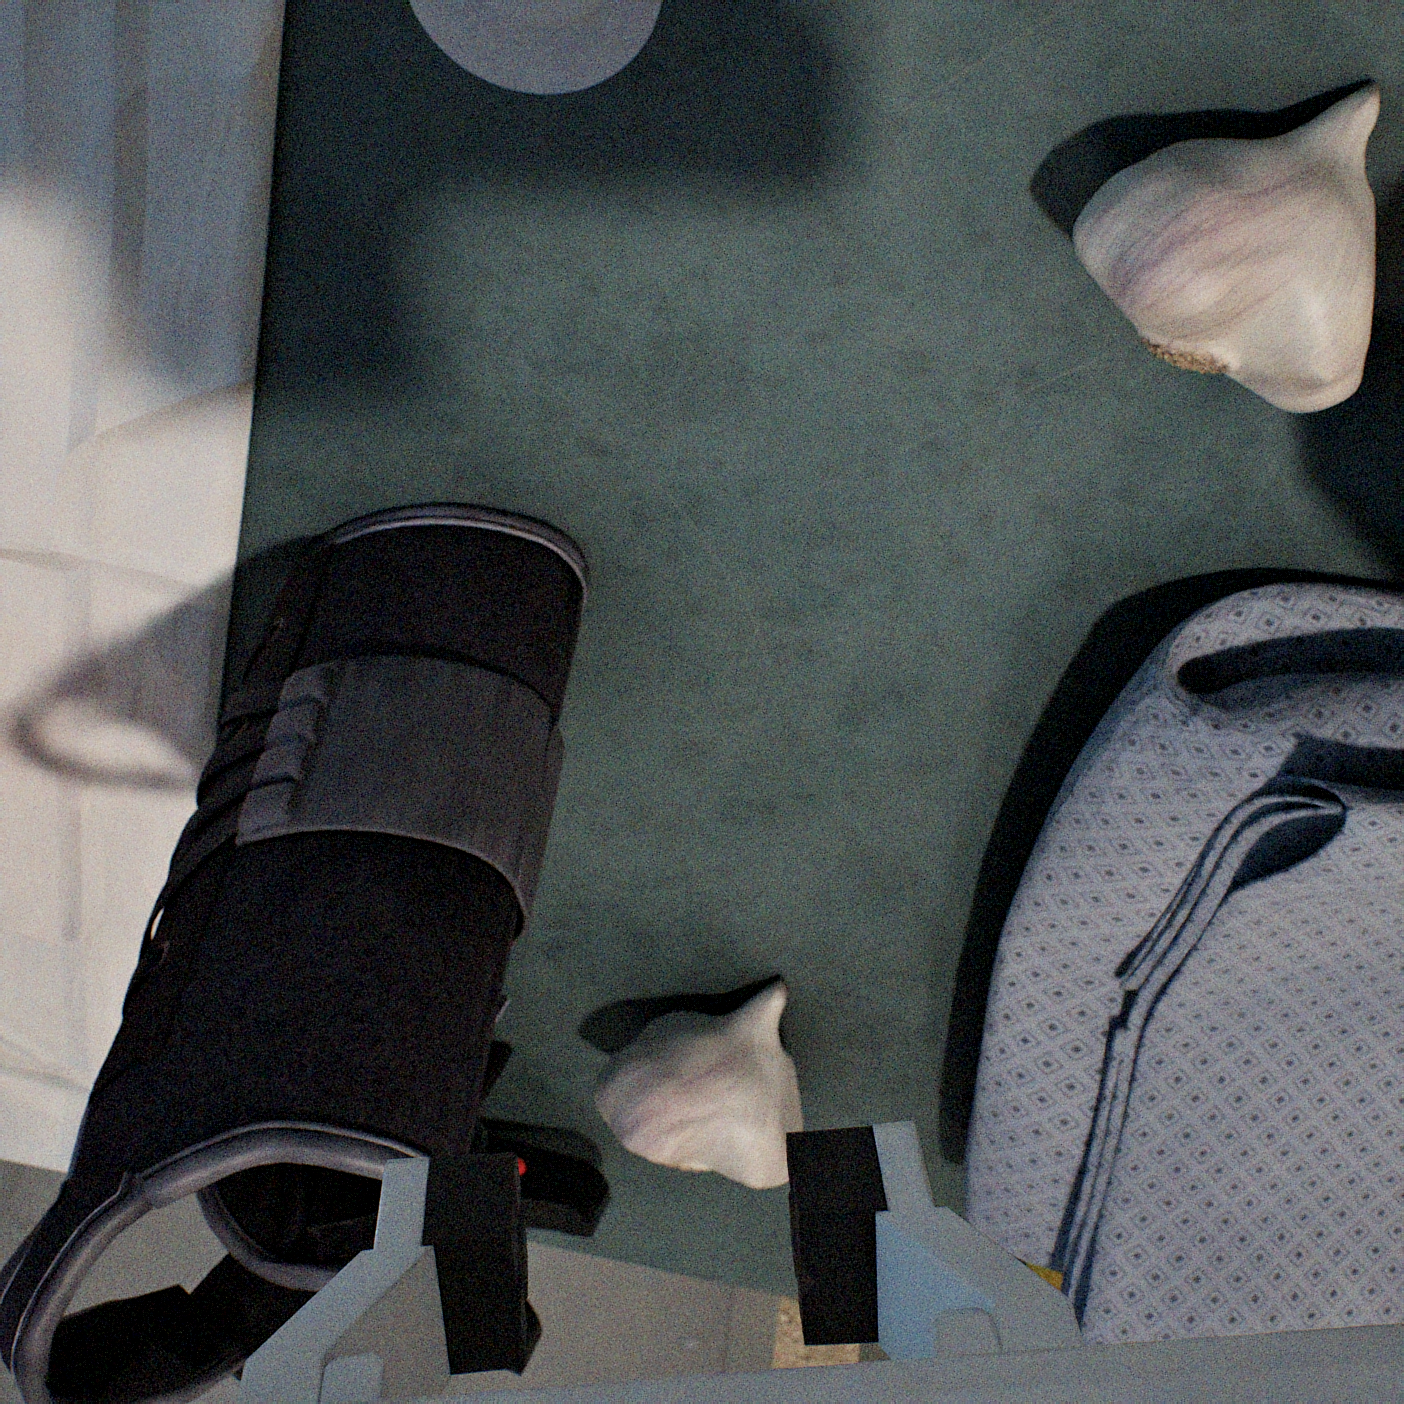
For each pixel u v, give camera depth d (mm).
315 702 531
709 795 649
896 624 594
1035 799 636
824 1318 237
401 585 559
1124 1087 655
